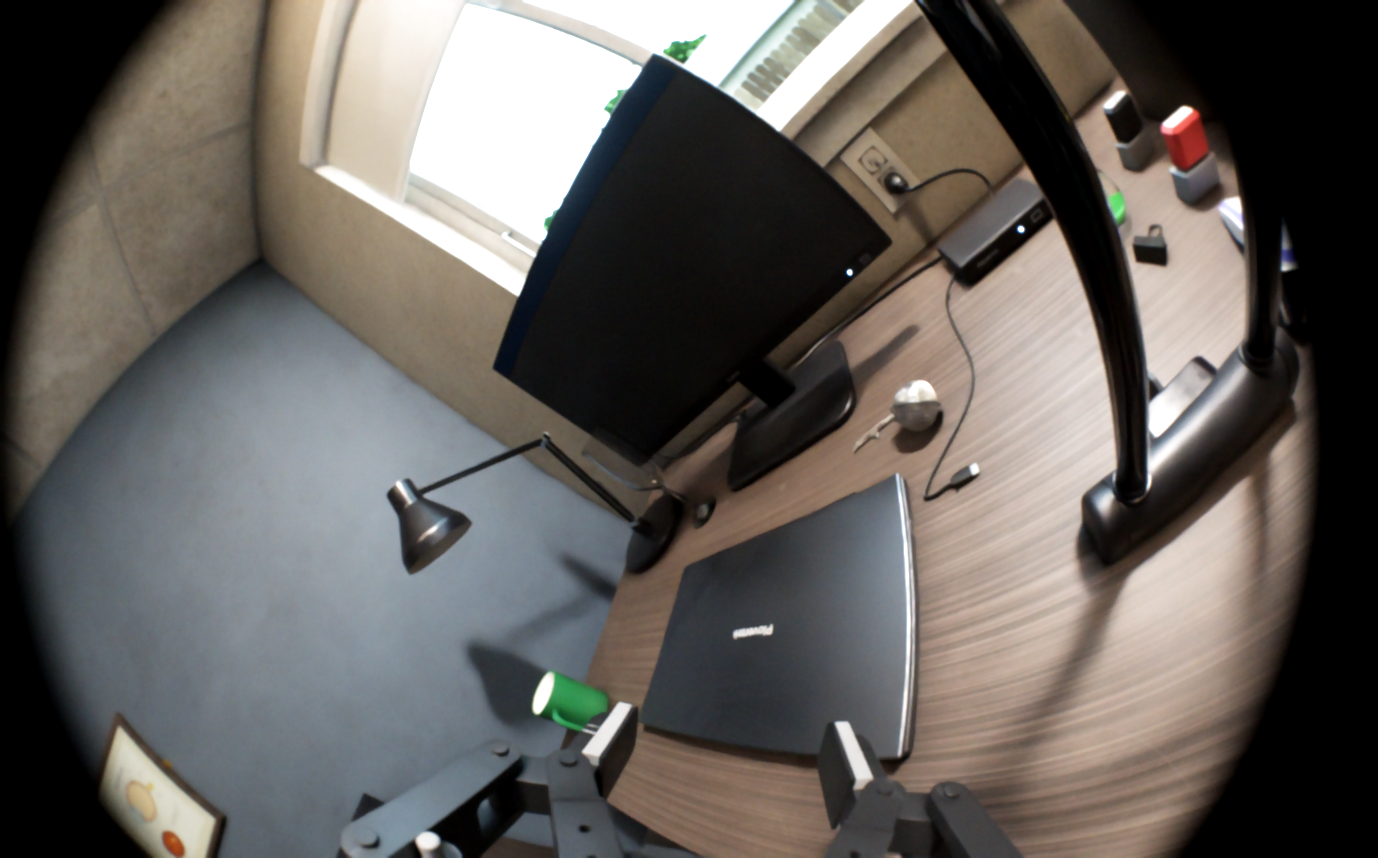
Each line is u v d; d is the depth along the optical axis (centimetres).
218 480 48.3
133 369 30.0
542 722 73.4
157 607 23.8
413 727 56.1
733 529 49.9
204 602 35.1
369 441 81.8
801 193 31.1
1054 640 10.7
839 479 37.0
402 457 86.1
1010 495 18.3
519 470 105.2
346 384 83.1
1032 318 20.8
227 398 55.7
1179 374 5.5
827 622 25.5
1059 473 15.0
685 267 41.0
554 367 57.6
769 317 42.6
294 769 32.0
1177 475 5.3
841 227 32.2
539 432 97.3
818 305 39.6
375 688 55.8
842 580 26.8
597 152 32.8
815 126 34.6
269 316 71.3
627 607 63.5
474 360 84.4
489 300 70.5
